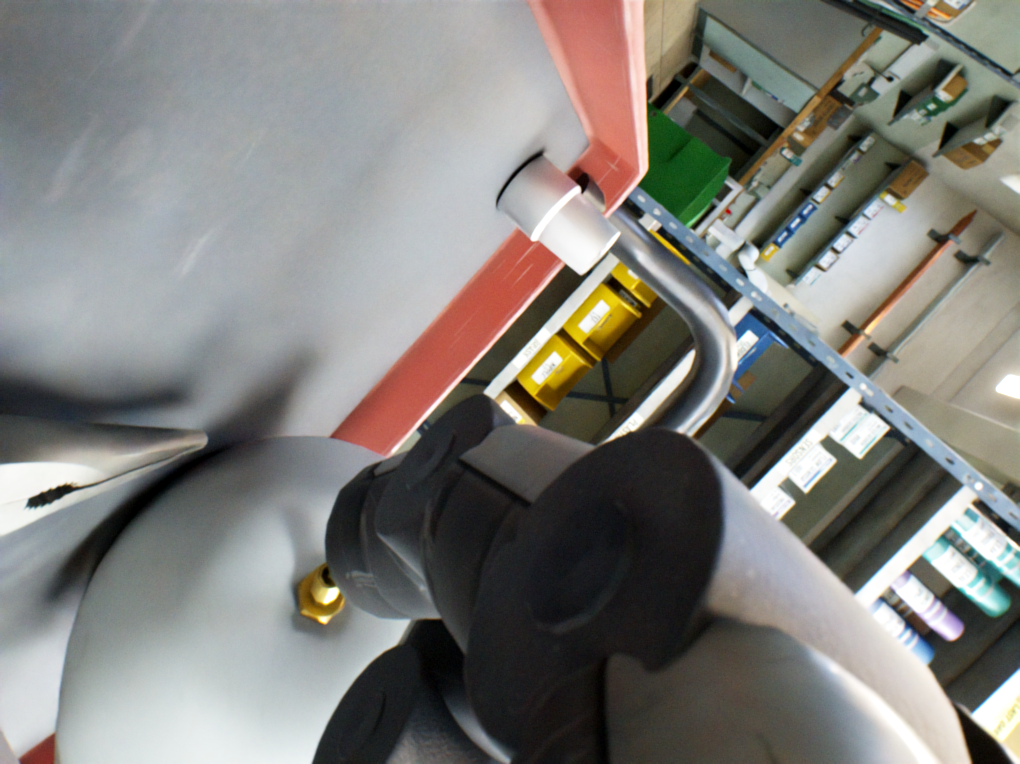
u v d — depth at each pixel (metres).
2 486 0.109
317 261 0.191
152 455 0.155
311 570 0.188
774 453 1.667
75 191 0.102
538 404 1.865
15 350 0.117
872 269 4.994
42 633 0.237
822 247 5.112
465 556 0.061
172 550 0.190
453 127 0.199
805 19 3.851
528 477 0.062
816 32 3.822
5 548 0.168
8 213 0.095
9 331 0.113
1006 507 1.377
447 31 0.156
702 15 4.225
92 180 0.103
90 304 0.125
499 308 0.364
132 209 0.115
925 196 4.966
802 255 5.151
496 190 0.282
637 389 2.000
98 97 0.093
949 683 1.485
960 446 3.590
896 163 5.059
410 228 0.232
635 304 1.928
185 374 0.177
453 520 0.066
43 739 0.368
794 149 5.289
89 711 0.169
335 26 0.123
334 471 0.215
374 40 0.135
